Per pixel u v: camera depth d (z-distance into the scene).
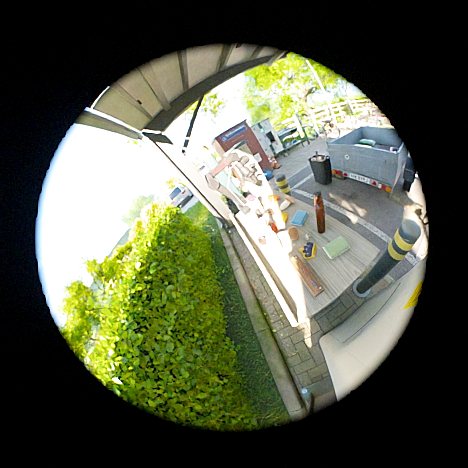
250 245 0.643
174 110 1.020
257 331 0.934
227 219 2.407
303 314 0.325
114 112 0.440
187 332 0.720
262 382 0.533
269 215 0.775
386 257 0.295
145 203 41.793
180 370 0.415
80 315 2.611
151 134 1.138
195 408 0.222
